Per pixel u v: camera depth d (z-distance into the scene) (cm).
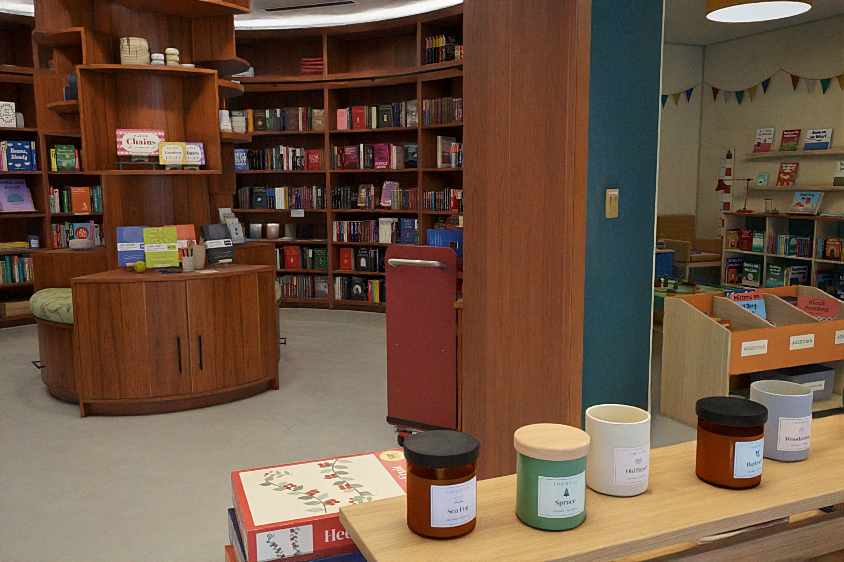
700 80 887.6
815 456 99.4
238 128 469.1
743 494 87.7
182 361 413.3
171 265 424.4
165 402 417.3
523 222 282.5
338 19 721.8
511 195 284.9
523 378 290.5
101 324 402.0
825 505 88.1
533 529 79.3
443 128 668.9
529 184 278.7
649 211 345.0
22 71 651.4
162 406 417.1
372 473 103.3
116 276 407.2
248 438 375.0
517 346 290.8
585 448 78.4
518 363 291.4
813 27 747.7
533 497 79.0
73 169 687.7
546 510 78.4
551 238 274.6
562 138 266.8
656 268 842.9
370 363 525.0
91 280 398.5
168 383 411.9
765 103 806.9
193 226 452.9
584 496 80.0
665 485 90.4
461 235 342.8
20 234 692.8
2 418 410.1
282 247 774.1
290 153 730.2
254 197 744.6
